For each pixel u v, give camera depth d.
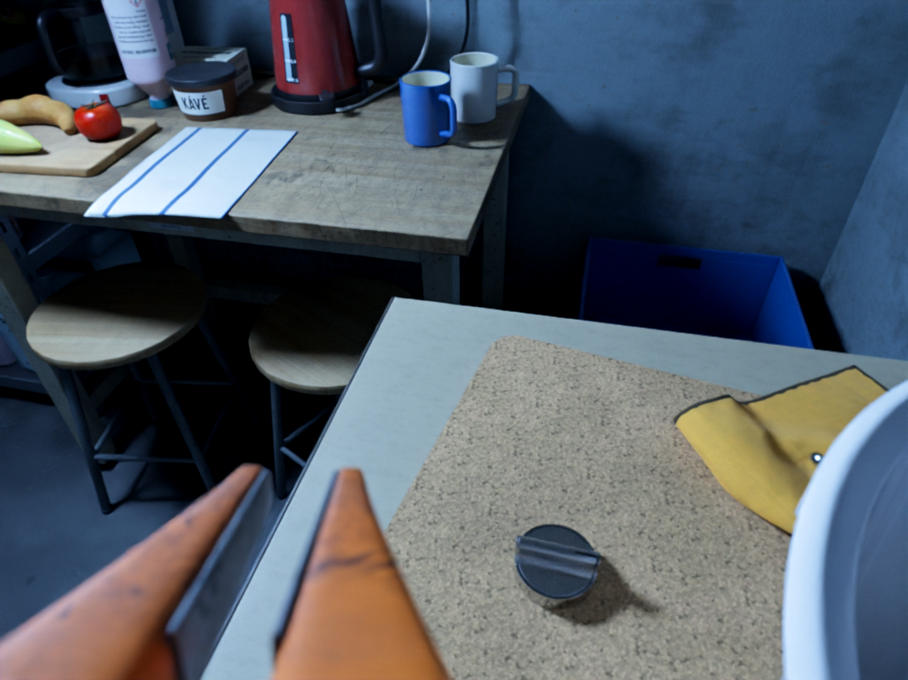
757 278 1.334
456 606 0.399
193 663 0.074
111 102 1.155
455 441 0.505
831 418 0.515
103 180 0.926
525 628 0.387
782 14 1.063
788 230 1.293
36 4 1.364
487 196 0.882
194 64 1.128
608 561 0.421
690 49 1.128
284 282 1.703
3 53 1.192
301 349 1.049
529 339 0.603
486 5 1.160
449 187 0.886
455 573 0.417
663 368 0.572
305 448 1.477
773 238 1.311
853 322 1.165
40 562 1.259
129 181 0.913
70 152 0.969
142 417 1.565
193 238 1.680
